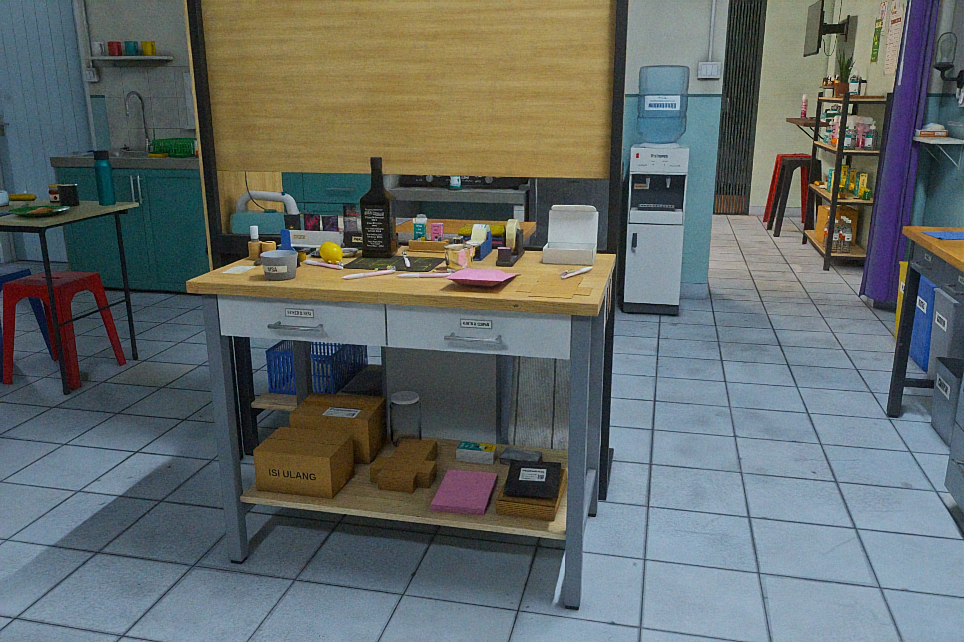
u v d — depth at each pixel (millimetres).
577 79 2235
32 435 3022
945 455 2834
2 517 2441
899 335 3079
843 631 1917
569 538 1944
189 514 2455
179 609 2006
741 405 3288
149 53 5167
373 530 2363
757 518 2422
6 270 3708
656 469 2737
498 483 2219
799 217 8085
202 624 1949
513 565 2187
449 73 2309
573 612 1990
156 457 2837
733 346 4041
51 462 2802
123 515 2451
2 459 2826
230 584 2107
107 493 2585
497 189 4569
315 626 1941
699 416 3178
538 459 2320
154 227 4998
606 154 2272
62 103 5689
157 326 4414
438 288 1875
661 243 4459
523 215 4468
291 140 2471
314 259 2200
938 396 3001
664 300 4541
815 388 3471
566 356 1823
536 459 2308
